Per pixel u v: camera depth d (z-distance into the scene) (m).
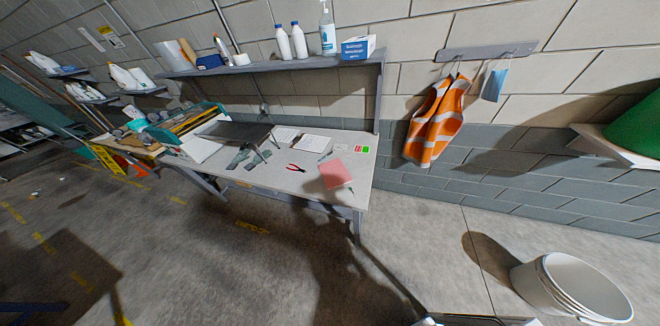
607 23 0.589
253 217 1.774
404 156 1.280
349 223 1.579
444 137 1.076
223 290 1.291
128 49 1.537
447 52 0.788
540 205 1.264
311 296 1.191
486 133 1.007
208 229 1.733
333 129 1.381
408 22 0.762
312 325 1.075
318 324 1.075
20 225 2.153
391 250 1.352
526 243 1.266
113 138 1.885
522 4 0.620
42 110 3.777
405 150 1.226
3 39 2.230
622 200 1.028
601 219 1.176
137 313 1.250
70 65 1.959
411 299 1.108
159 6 1.119
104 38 1.538
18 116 3.998
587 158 0.923
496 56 0.741
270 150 1.261
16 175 3.255
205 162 1.252
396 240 1.406
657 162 0.599
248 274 1.355
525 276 1.005
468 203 1.518
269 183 0.986
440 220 1.487
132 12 1.226
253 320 1.132
